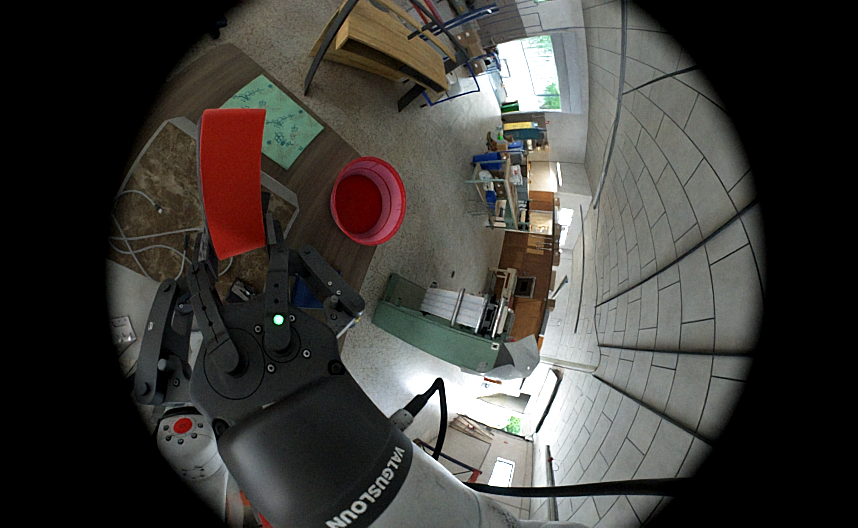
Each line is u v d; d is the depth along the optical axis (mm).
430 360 3181
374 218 737
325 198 530
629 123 1351
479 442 4565
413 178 2085
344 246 642
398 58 635
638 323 1682
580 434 1906
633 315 1920
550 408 4919
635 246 2131
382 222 751
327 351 65
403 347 2427
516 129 5131
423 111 1919
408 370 2607
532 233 6218
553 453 2397
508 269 4939
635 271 2092
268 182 276
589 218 5865
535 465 2774
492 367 1083
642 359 1253
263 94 183
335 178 542
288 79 508
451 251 3201
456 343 1283
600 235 4478
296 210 368
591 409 2113
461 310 1417
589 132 3945
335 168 529
